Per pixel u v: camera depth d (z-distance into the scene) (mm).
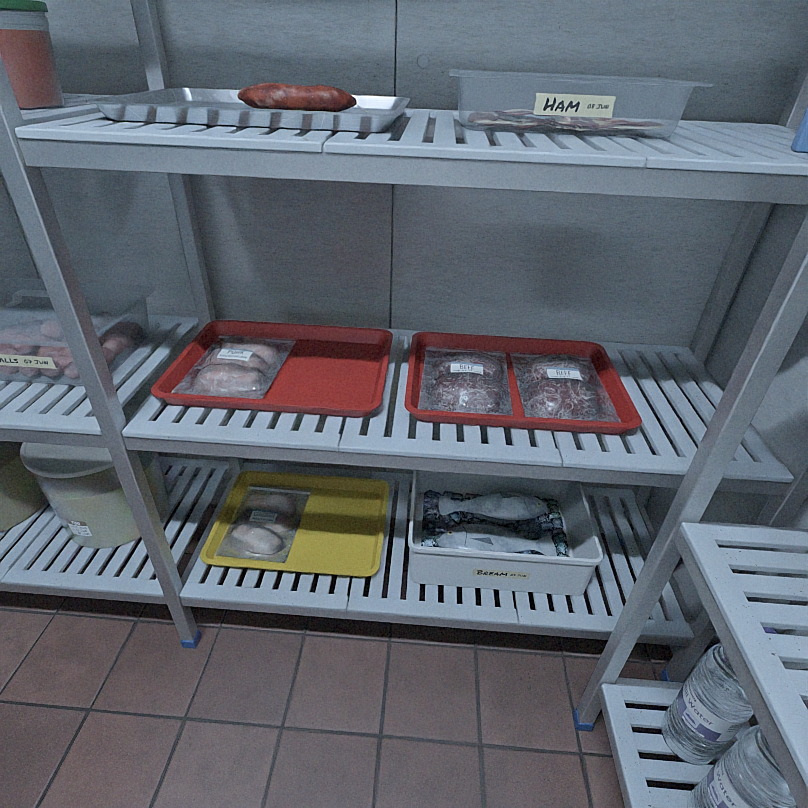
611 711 923
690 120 943
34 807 945
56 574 1120
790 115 868
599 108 657
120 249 1158
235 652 1195
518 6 867
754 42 873
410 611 1074
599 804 975
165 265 1172
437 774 1007
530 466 824
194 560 1188
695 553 674
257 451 845
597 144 637
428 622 1087
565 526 1276
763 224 1003
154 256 1162
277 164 593
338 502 1318
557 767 1024
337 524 1257
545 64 910
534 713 1107
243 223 1106
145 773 994
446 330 1217
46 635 1214
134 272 1187
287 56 929
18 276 1213
